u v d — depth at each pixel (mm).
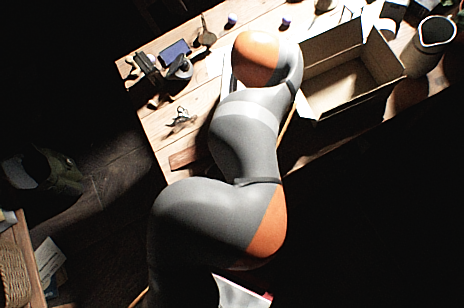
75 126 2033
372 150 1667
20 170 1678
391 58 844
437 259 1468
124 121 1981
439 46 793
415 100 945
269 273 1576
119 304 1655
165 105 1089
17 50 2325
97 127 2003
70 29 2295
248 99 571
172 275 477
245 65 647
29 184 1626
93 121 2021
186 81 1101
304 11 1104
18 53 2307
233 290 1002
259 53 641
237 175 541
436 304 1417
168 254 464
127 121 1976
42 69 2220
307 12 1100
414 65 882
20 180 1583
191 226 445
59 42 2275
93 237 1789
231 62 667
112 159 1917
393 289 1463
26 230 1616
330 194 1637
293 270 1560
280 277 1562
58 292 1731
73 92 2118
